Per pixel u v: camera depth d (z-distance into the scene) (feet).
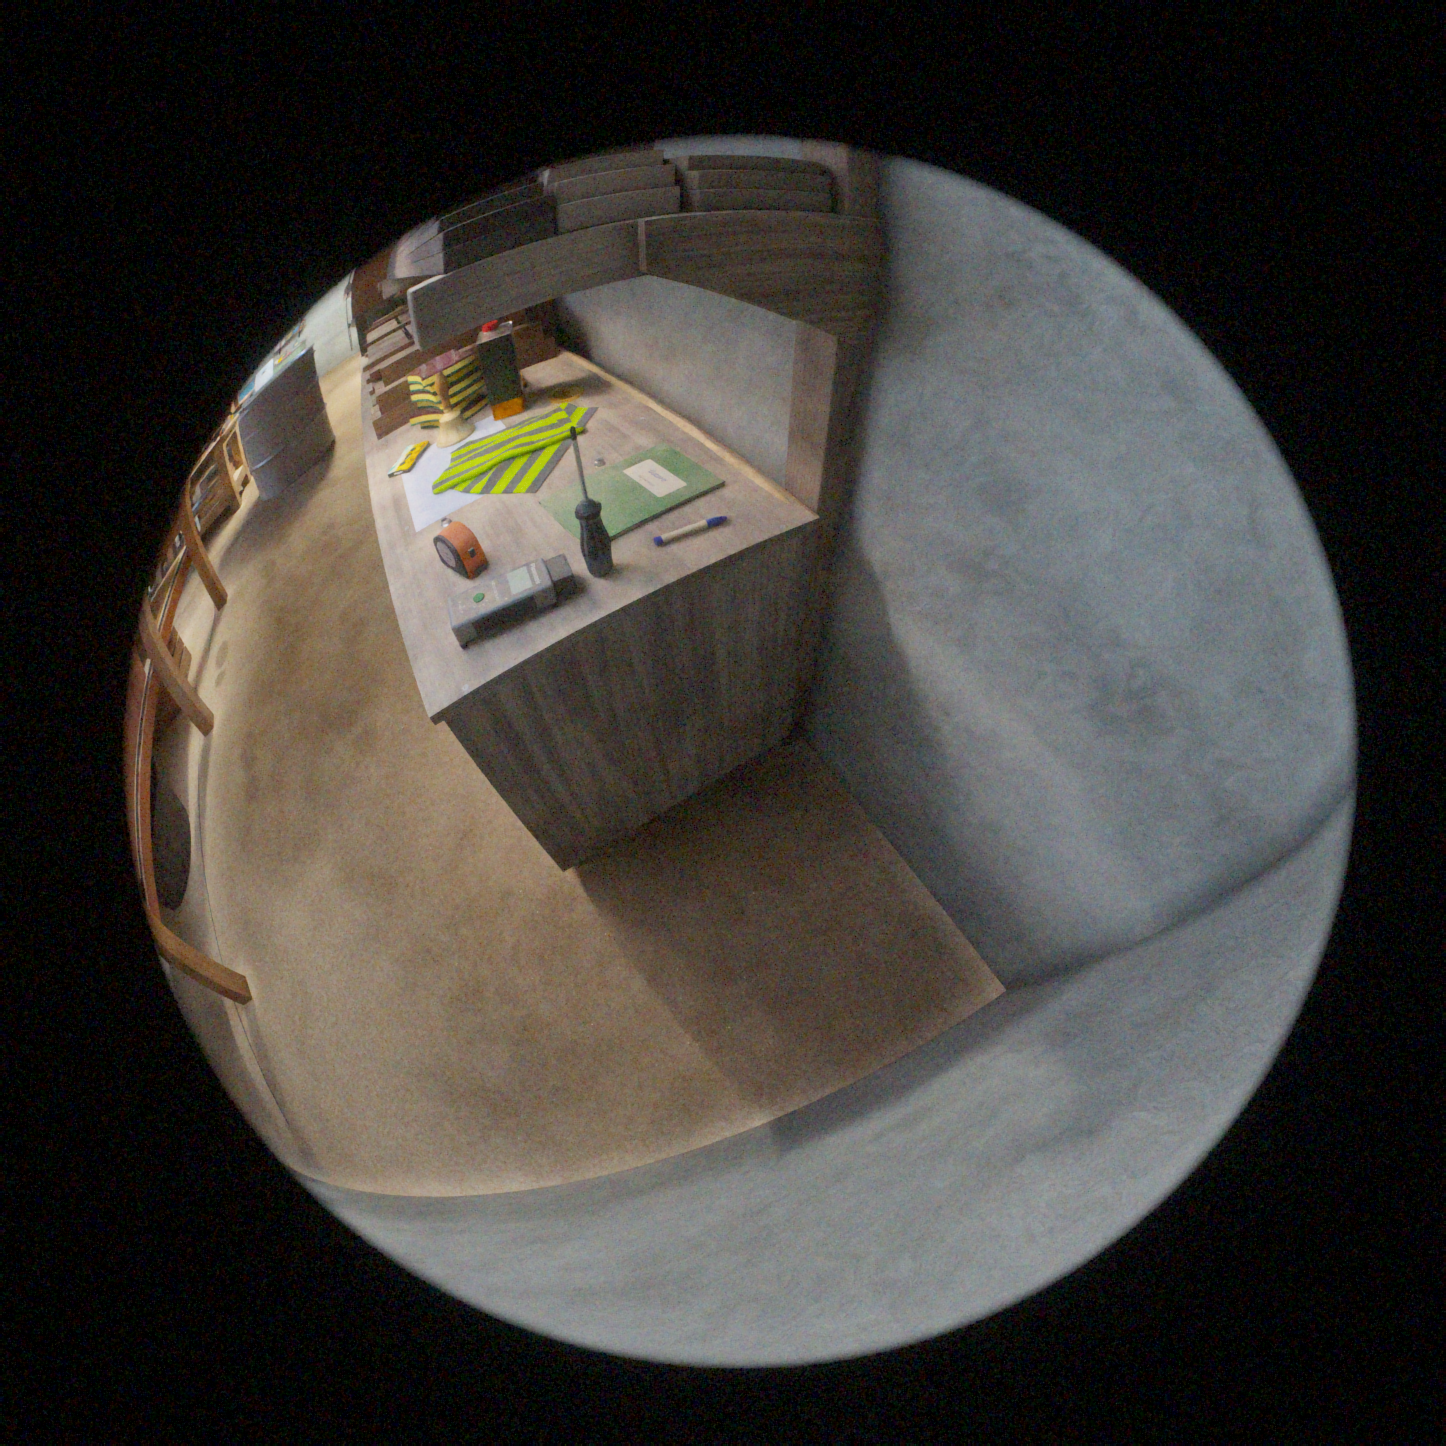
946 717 2.584
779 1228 1.028
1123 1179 0.427
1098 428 1.130
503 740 2.204
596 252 0.946
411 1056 2.966
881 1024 3.217
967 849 2.972
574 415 2.797
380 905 3.476
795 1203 1.204
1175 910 1.685
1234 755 1.213
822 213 1.029
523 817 2.709
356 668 4.487
